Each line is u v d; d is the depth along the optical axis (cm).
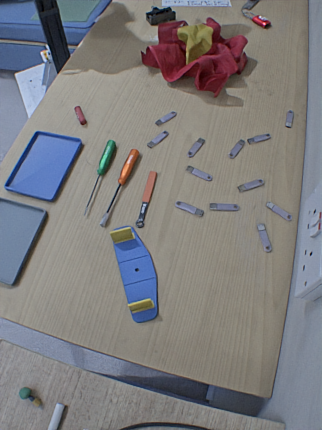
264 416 47.5
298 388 38.2
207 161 67.0
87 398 39.7
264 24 87.5
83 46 85.3
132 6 94.6
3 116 177.0
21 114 177.2
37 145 69.3
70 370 41.3
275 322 52.5
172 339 51.6
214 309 53.7
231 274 56.4
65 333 52.1
